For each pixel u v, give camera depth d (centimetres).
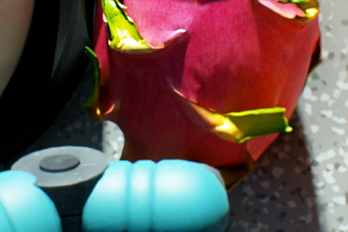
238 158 25.9
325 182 28.9
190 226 11.5
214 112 23.7
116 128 32.2
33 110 31.0
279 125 23.4
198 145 24.9
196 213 11.5
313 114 29.0
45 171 12.0
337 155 28.7
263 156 29.8
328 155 28.8
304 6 23.8
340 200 28.7
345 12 28.5
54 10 31.6
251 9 23.4
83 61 32.0
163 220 11.5
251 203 30.0
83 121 32.8
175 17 23.4
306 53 25.1
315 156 29.0
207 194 11.6
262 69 23.8
